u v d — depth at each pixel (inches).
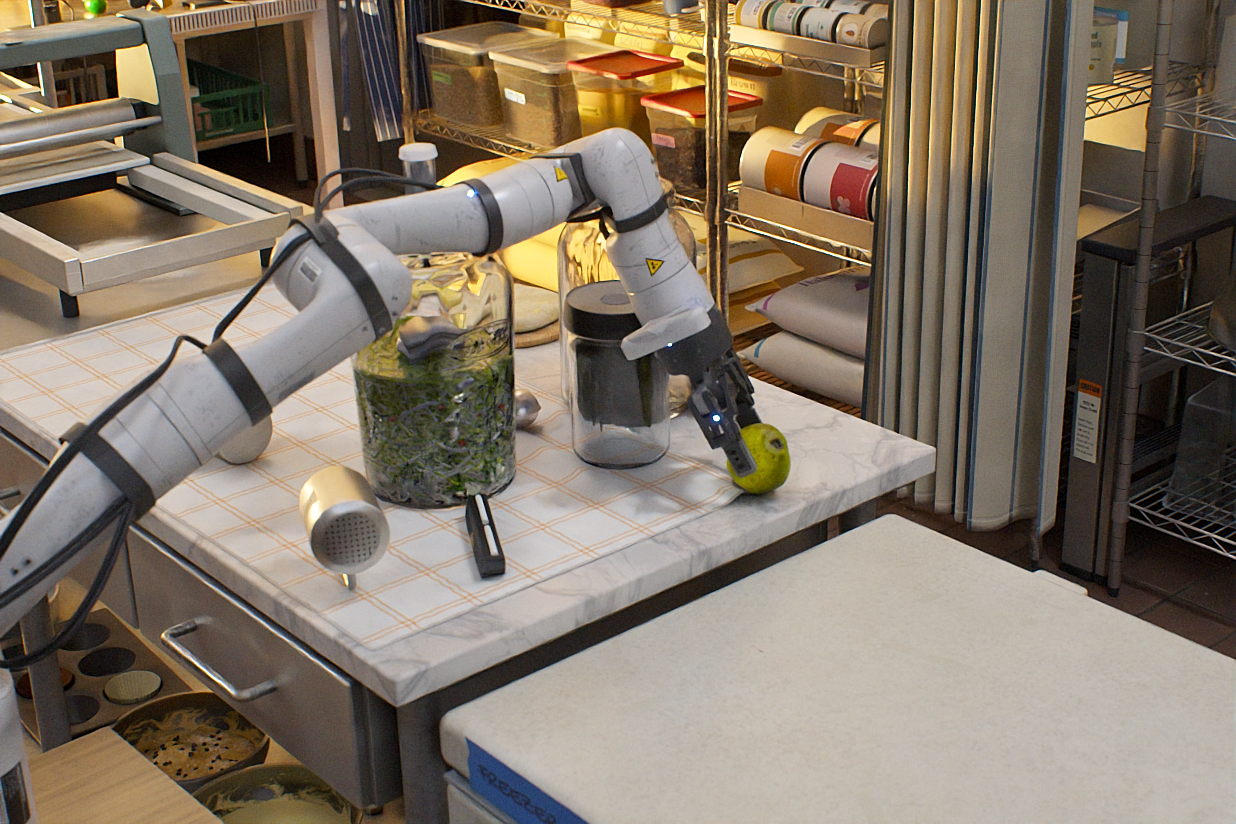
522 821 58.55
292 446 78.61
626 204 67.94
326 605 65.45
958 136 123.64
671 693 62.00
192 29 182.18
